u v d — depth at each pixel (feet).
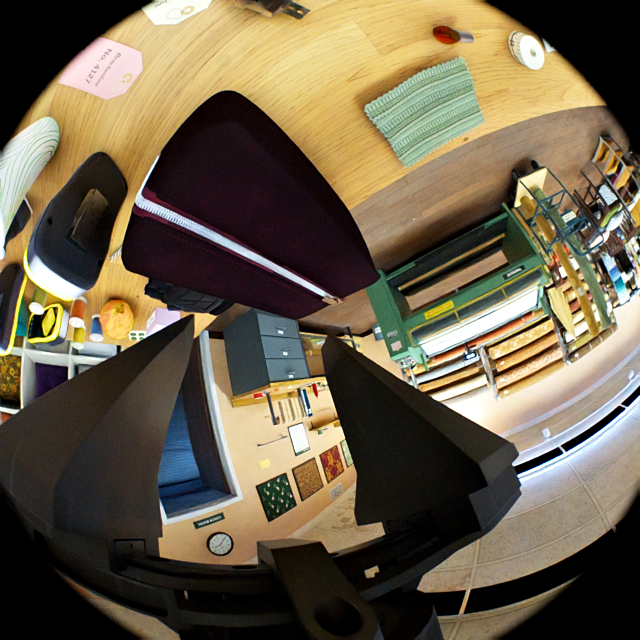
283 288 0.614
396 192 4.301
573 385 6.534
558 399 7.119
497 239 5.856
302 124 0.482
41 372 2.355
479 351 10.895
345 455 11.756
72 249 0.236
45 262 0.167
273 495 7.202
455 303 5.857
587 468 2.063
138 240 0.295
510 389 8.908
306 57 0.269
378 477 0.195
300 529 7.072
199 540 4.117
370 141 0.578
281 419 7.771
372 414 0.215
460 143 0.578
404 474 0.166
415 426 0.166
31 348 2.130
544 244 4.233
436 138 0.548
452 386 11.257
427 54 0.234
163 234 0.310
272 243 0.424
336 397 0.277
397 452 0.179
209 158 0.223
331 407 12.834
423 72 0.295
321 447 10.694
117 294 0.862
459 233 6.375
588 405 4.767
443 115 0.453
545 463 4.179
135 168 0.399
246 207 0.317
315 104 0.423
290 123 0.470
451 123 0.478
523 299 5.381
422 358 7.697
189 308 1.095
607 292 4.891
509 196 4.598
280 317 8.624
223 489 6.525
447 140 0.547
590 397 5.074
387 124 0.501
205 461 7.478
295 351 8.403
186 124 0.238
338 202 0.571
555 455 4.034
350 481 11.092
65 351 3.192
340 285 0.675
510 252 6.206
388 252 6.695
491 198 4.710
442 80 0.312
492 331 6.748
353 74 0.334
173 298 0.973
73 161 0.221
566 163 2.562
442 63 0.245
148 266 0.354
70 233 0.221
